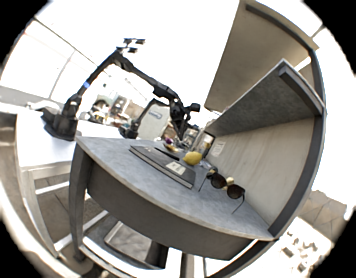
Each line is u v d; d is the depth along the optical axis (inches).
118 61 13.01
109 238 14.50
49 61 17.33
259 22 7.62
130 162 9.42
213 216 6.90
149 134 171.52
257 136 21.07
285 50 9.50
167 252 15.92
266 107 13.45
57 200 19.22
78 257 8.73
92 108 81.12
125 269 9.46
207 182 16.01
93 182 8.71
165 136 400.94
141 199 8.06
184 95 172.16
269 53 13.11
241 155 24.90
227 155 34.15
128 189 8.19
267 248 5.01
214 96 47.85
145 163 11.22
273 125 16.22
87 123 25.39
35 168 4.67
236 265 5.85
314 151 5.16
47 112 10.80
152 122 171.02
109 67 67.55
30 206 3.39
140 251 15.24
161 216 7.86
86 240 10.81
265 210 9.56
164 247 18.49
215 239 7.28
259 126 20.66
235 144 31.97
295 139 9.59
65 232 12.91
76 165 7.20
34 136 6.51
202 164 27.77
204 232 7.42
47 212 12.85
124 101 422.73
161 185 8.40
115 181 8.35
